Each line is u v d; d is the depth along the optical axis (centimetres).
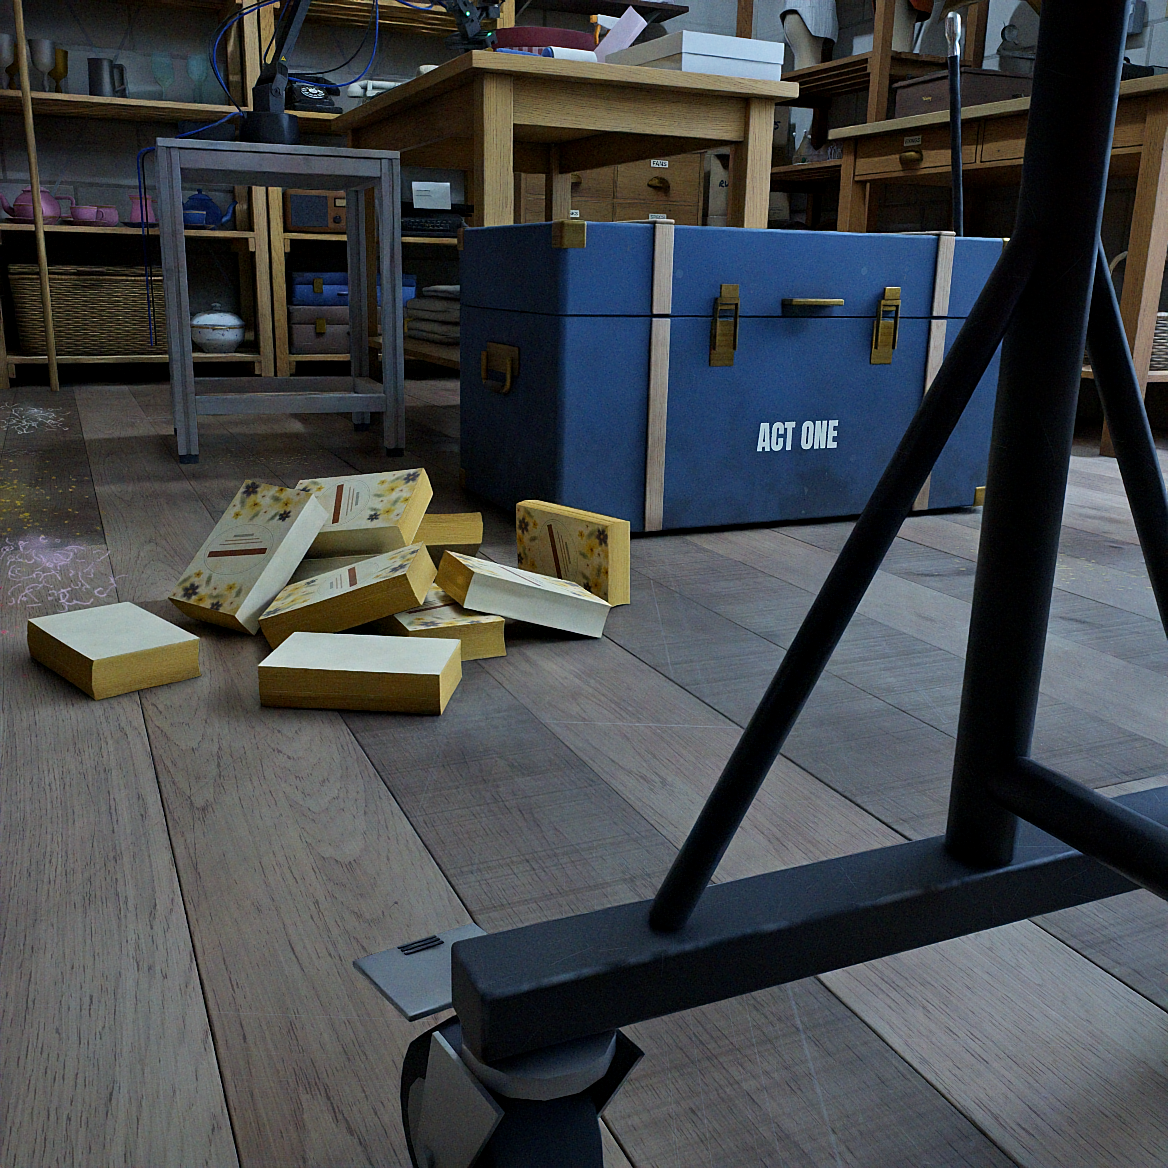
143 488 216.8
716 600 150.4
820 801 93.5
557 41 301.0
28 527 183.6
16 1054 61.6
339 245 454.4
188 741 102.4
